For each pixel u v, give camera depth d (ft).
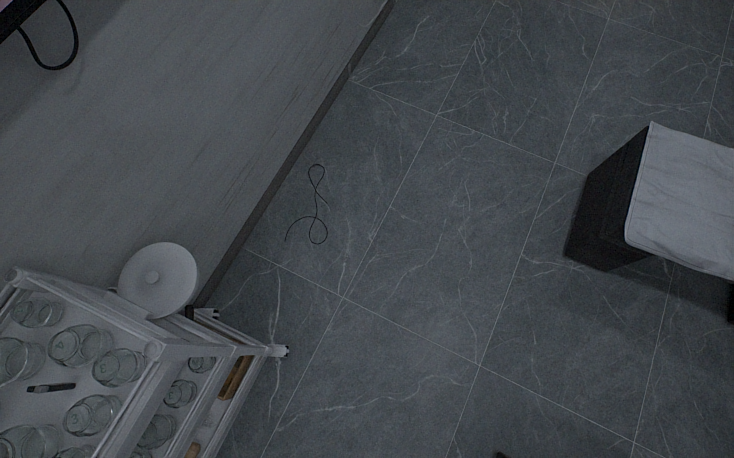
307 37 4.378
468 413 4.390
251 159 4.385
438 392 4.465
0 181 2.064
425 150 5.559
